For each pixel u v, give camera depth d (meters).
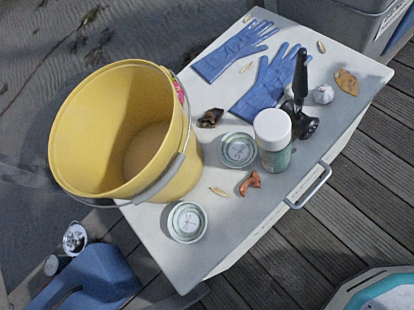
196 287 0.865
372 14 0.569
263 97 0.606
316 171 0.761
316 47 0.622
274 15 0.709
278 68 0.623
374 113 1.013
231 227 0.520
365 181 0.927
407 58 1.055
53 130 0.446
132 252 0.849
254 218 0.513
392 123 0.973
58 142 0.449
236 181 0.555
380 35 0.721
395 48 1.051
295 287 0.868
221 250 0.508
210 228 0.533
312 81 0.588
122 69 0.469
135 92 0.532
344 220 0.902
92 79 0.476
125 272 0.767
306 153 0.529
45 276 0.920
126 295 0.723
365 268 0.818
